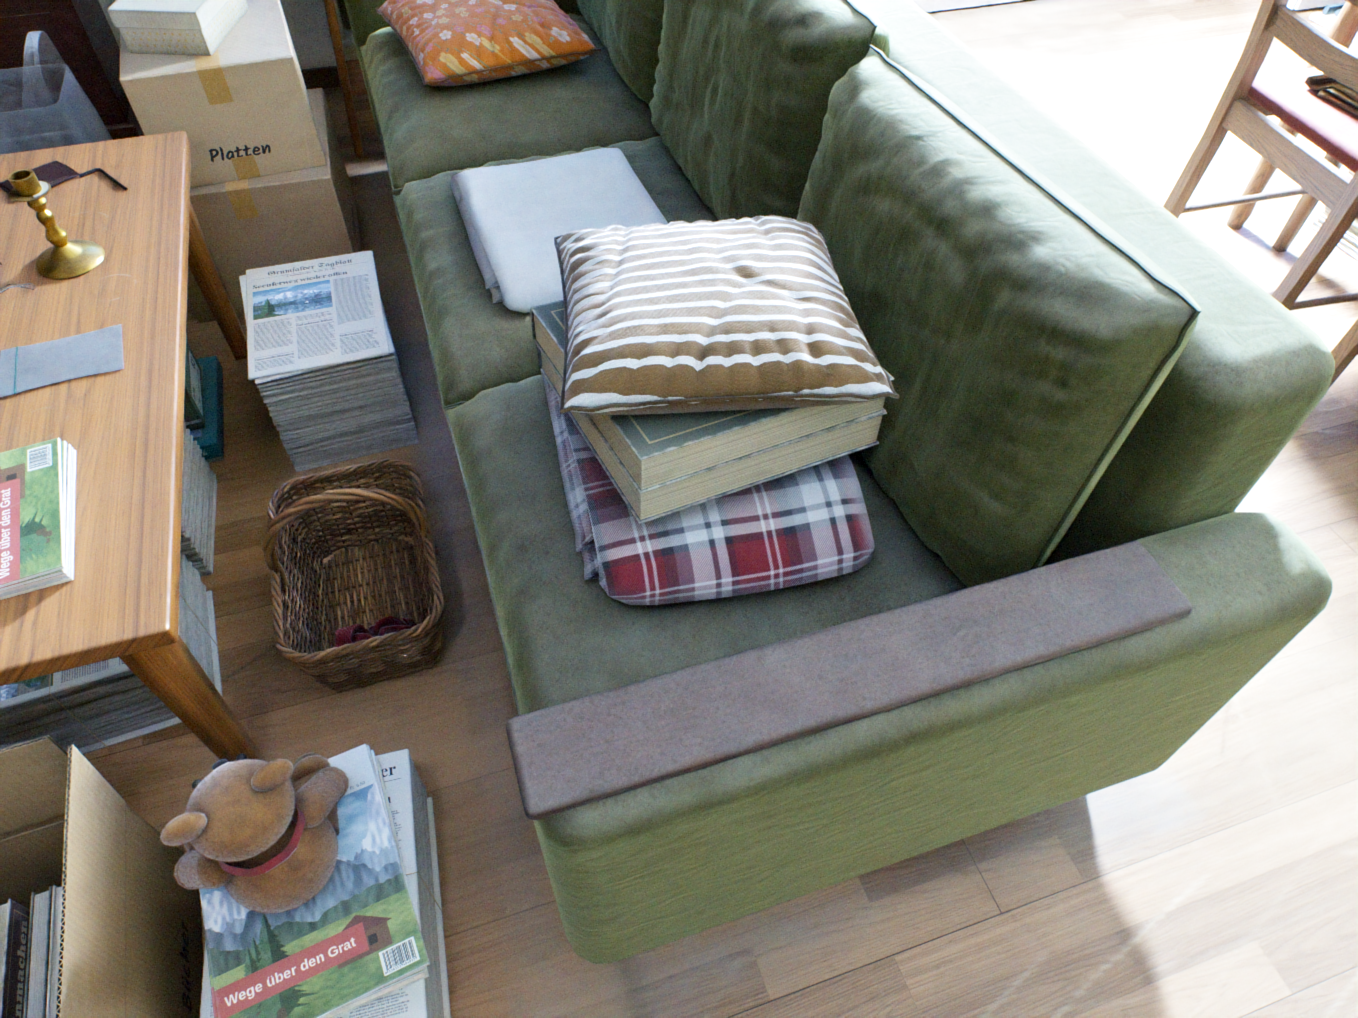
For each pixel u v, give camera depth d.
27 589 0.958
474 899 1.208
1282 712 1.411
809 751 0.772
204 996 0.977
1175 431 0.865
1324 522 1.664
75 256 1.324
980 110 1.117
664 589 0.947
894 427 1.043
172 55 1.655
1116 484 0.954
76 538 1.011
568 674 0.946
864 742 0.784
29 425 1.123
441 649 1.419
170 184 1.485
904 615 0.829
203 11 1.617
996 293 0.850
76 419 1.131
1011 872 1.244
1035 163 1.037
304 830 0.929
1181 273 0.903
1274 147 1.748
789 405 0.869
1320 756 1.364
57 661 0.919
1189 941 1.191
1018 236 0.832
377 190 2.327
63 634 0.931
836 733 0.777
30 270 1.327
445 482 1.685
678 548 0.948
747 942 1.180
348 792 1.079
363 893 1.005
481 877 1.226
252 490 1.664
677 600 0.961
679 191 1.587
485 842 1.257
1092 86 2.788
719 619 0.995
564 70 1.872
